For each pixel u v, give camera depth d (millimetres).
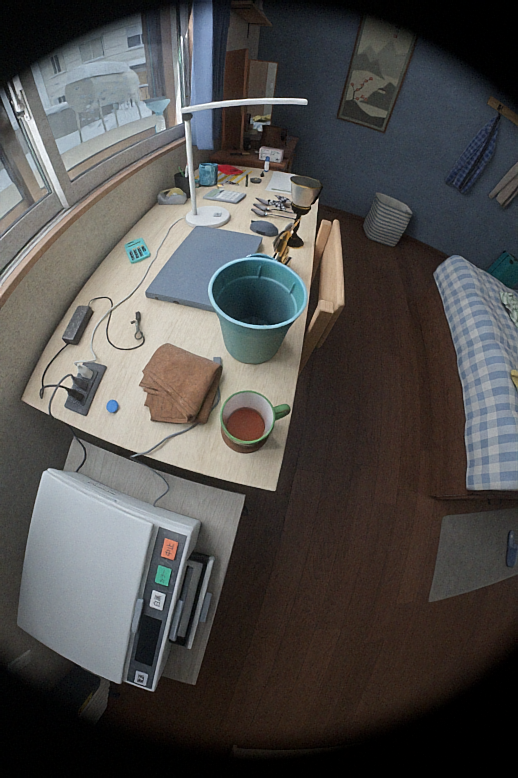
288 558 924
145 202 720
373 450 1158
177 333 524
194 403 424
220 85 580
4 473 384
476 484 702
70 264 504
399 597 813
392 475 1105
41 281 426
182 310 550
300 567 906
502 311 933
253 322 540
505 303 924
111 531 322
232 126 872
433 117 903
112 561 299
